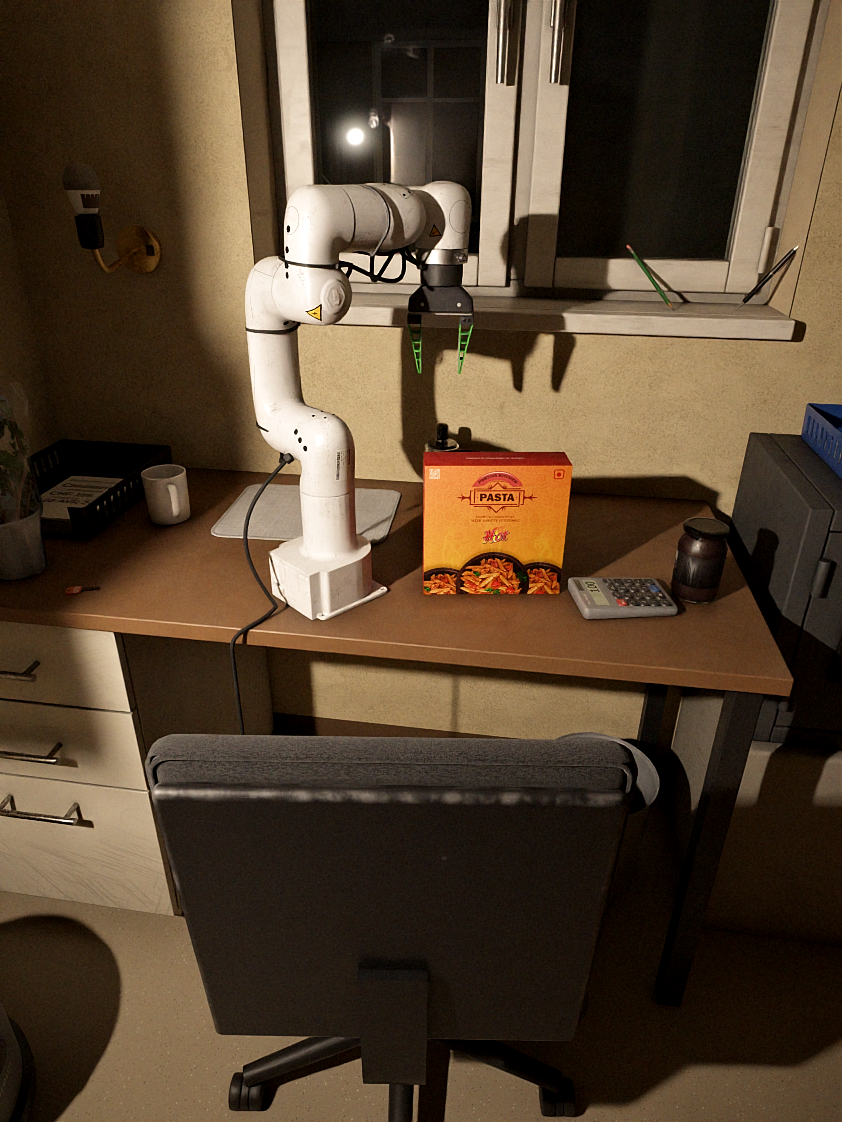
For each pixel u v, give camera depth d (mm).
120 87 1337
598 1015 1328
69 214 1451
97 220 1278
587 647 1034
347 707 1903
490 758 630
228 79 1305
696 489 1508
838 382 1376
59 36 1315
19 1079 1135
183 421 1613
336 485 1052
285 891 681
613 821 624
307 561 1094
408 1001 753
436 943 722
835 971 1405
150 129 1360
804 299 1323
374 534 1348
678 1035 1298
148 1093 1209
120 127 1366
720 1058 1265
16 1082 1121
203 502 1482
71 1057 1257
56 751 1247
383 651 1050
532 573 1149
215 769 636
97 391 1612
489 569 1143
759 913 1438
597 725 1809
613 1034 1299
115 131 1371
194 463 1655
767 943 1456
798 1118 1185
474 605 1133
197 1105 1194
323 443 1020
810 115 1307
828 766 1262
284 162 1490
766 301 1471
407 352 1472
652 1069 1248
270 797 616
